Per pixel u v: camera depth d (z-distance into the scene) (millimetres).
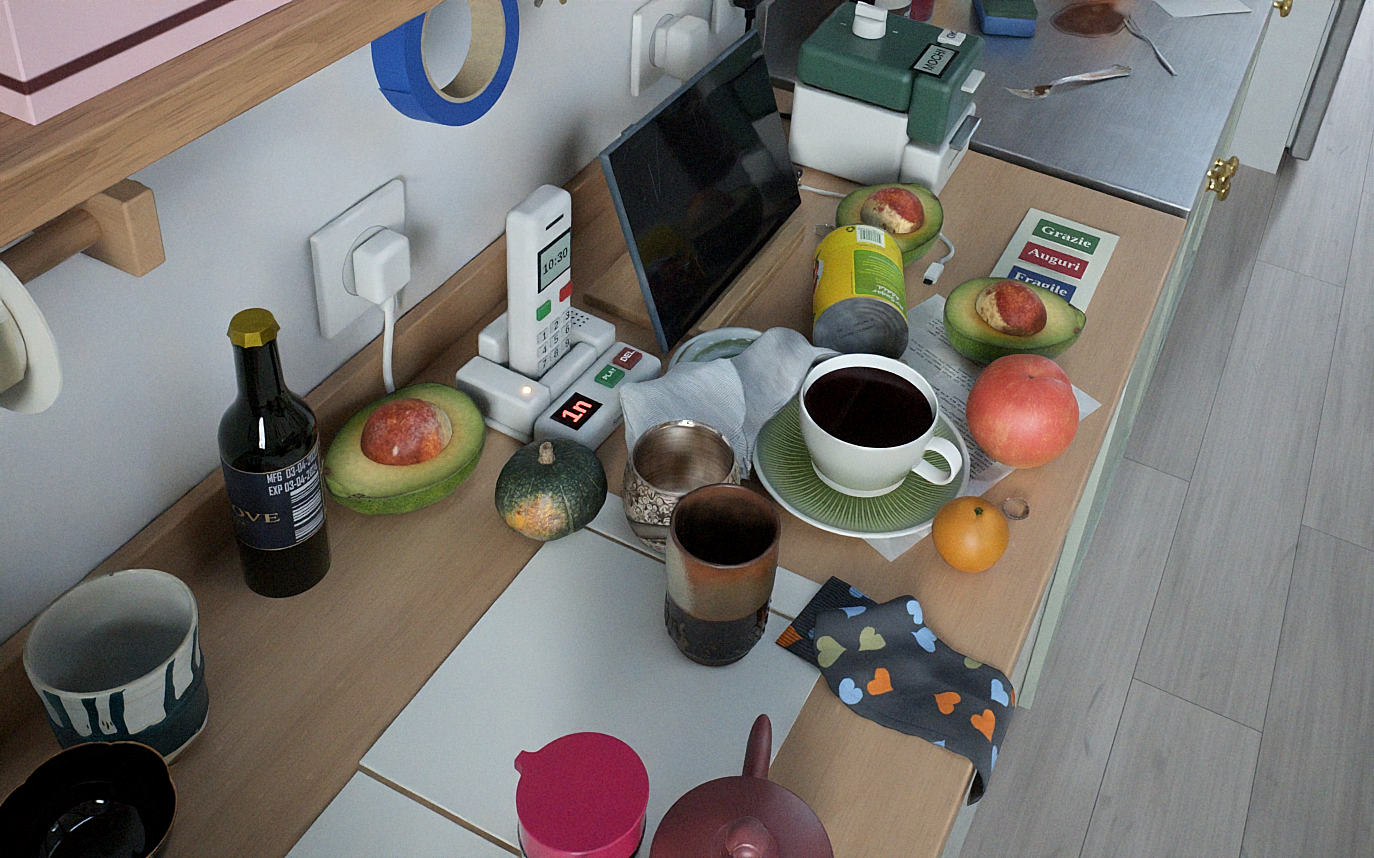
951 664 845
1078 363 1116
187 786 725
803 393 950
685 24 1213
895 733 802
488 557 877
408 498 860
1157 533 2193
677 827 626
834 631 834
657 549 872
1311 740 1891
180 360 793
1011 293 1071
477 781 743
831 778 772
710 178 1099
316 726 763
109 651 735
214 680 780
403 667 801
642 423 941
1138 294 1208
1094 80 1555
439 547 880
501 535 894
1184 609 2065
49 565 746
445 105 835
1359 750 1886
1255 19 1755
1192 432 2411
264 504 786
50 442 720
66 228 573
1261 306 2763
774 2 1453
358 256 891
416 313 997
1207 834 1751
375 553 870
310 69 517
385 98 899
